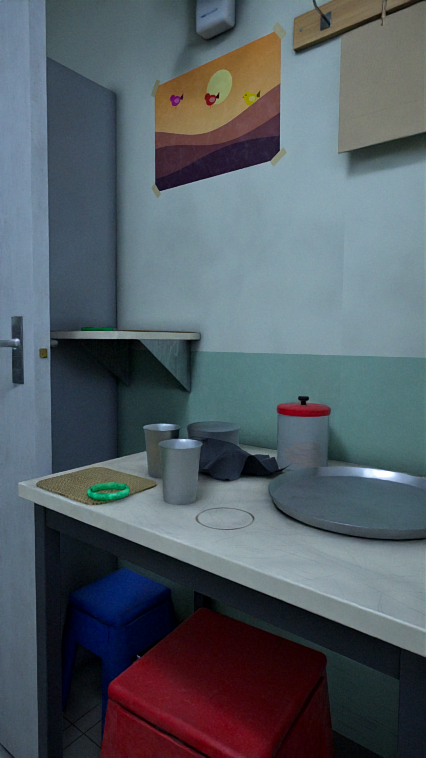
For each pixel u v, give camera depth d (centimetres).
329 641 53.3
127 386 150.9
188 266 132.7
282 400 116.1
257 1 115.1
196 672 82.5
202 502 78.9
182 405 136.7
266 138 115.2
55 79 130.7
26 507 106.1
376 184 99.6
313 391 110.9
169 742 71.9
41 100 99.7
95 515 74.8
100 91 142.8
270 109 114.1
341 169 104.1
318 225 108.1
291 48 110.1
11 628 112.9
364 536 64.6
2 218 106.5
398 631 46.1
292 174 111.5
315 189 108.1
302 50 108.5
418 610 47.7
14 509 109.4
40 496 84.3
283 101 112.1
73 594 131.5
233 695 77.3
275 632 120.6
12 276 105.1
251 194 118.8
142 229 143.3
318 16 104.2
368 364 102.5
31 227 99.5
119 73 146.2
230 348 125.1
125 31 143.7
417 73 89.3
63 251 135.4
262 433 120.2
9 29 101.1
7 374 108.4
